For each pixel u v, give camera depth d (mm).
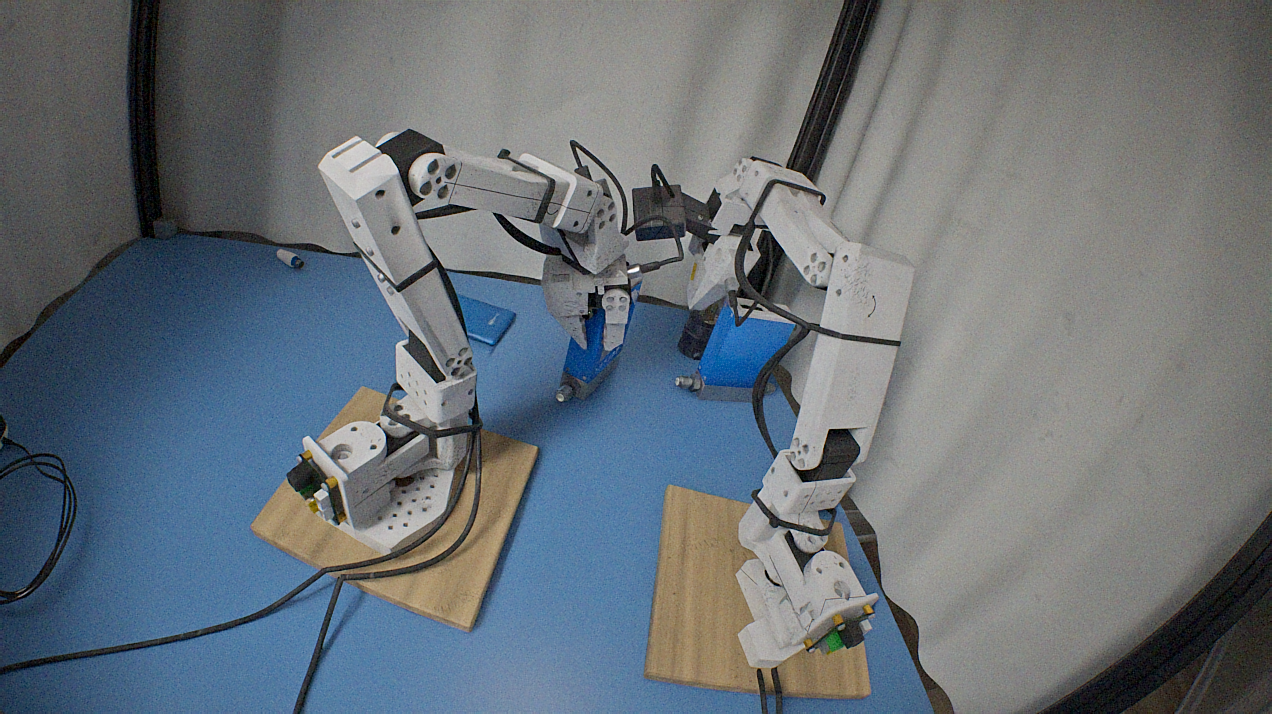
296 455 337
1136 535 182
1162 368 191
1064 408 252
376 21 459
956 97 377
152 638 169
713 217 418
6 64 149
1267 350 112
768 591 319
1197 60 139
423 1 468
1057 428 256
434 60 503
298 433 355
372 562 268
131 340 348
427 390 286
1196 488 150
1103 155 234
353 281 559
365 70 488
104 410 274
